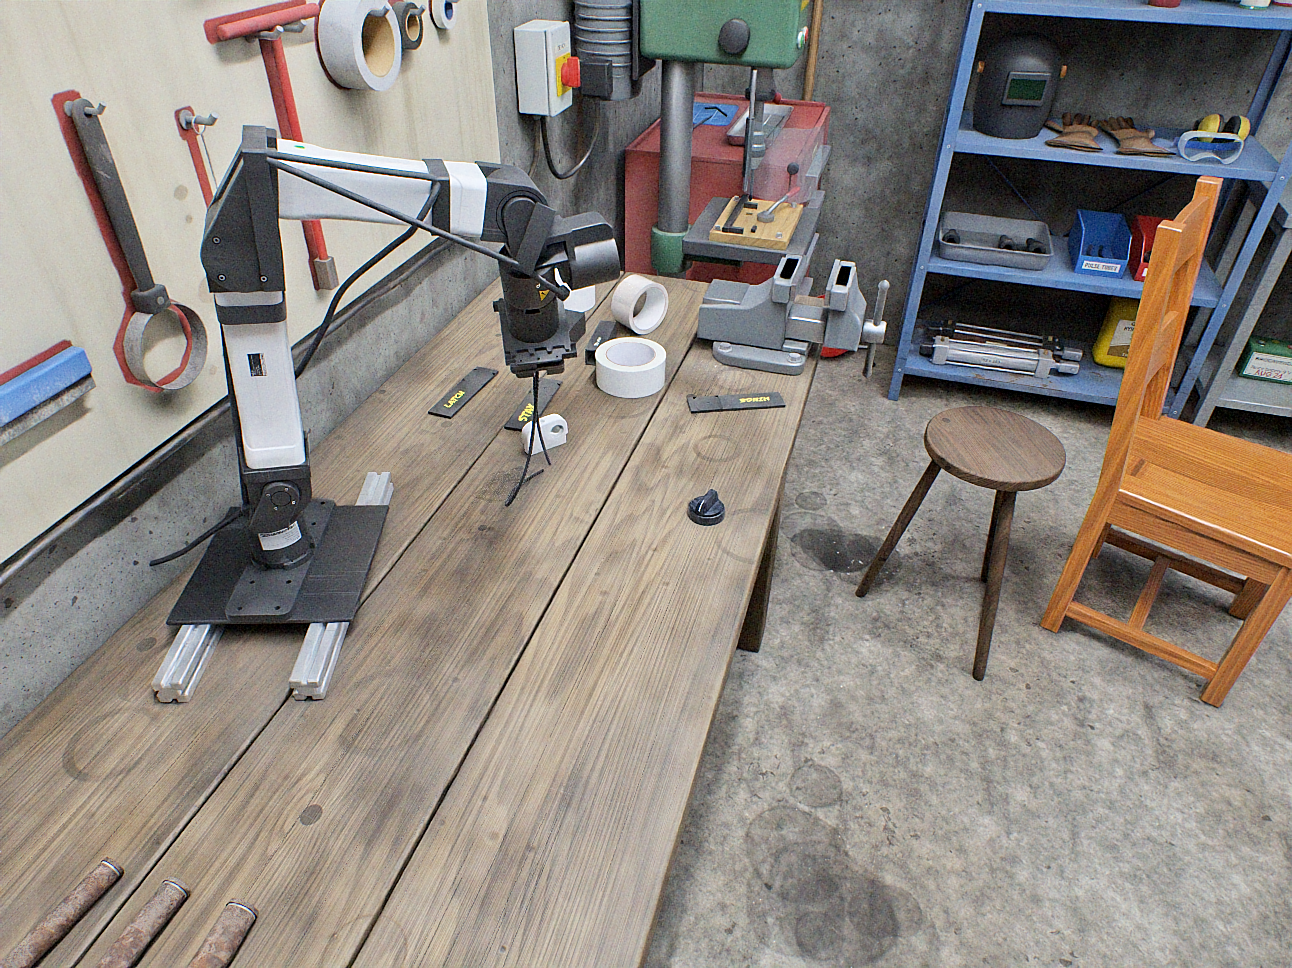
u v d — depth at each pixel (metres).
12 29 0.706
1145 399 2.121
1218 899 1.639
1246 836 1.744
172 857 0.741
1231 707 2.005
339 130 1.133
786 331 1.436
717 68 3.002
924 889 1.646
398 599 0.994
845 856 1.696
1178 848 1.721
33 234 0.756
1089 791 1.822
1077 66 2.692
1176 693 2.035
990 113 2.557
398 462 1.209
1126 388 1.789
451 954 0.680
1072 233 2.858
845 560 2.392
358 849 0.750
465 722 0.858
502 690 0.904
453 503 1.138
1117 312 2.889
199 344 0.947
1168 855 1.709
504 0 1.540
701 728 0.856
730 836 1.727
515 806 0.784
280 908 0.708
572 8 1.835
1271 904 1.633
